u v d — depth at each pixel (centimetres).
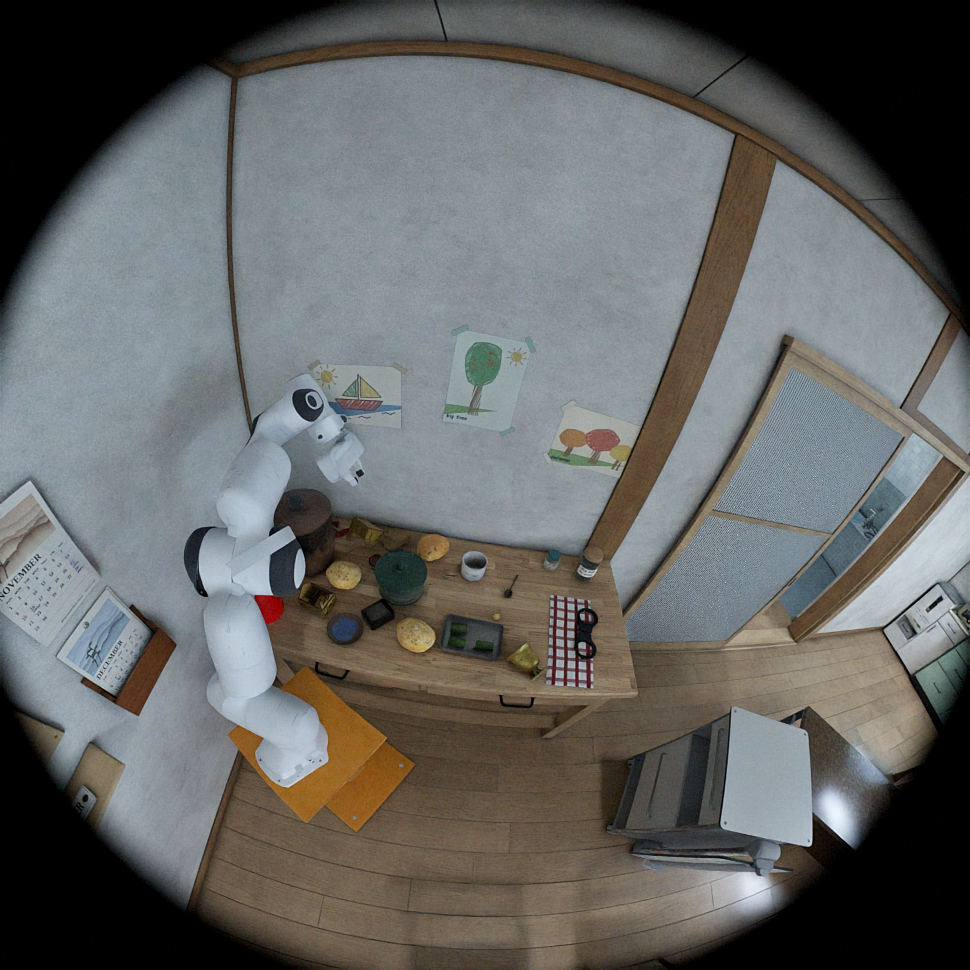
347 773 67.7
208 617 38.4
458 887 86.3
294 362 100.4
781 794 60.7
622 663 107.1
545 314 88.6
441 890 84.4
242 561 43.8
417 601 117.3
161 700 69.5
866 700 155.7
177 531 82.3
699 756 95.5
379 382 104.5
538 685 98.3
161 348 63.1
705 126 47.3
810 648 202.6
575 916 76.5
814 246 59.8
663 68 35.6
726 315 79.6
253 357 98.8
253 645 42.1
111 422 52.5
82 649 43.8
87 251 32.5
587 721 159.6
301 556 51.0
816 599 205.6
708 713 162.7
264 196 65.5
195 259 63.3
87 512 48.3
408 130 56.8
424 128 56.5
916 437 223.2
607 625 119.8
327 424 79.9
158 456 70.9
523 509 133.7
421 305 88.9
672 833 77.5
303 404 68.9
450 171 64.5
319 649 95.2
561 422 109.6
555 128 55.1
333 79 45.3
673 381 95.5
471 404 107.8
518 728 153.9
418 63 44.1
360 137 57.3
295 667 138.8
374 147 59.5
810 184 48.6
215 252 69.5
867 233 50.8
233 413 103.8
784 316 76.2
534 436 113.7
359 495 134.8
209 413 90.5
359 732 77.7
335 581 110.2
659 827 80.6
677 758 102.0
